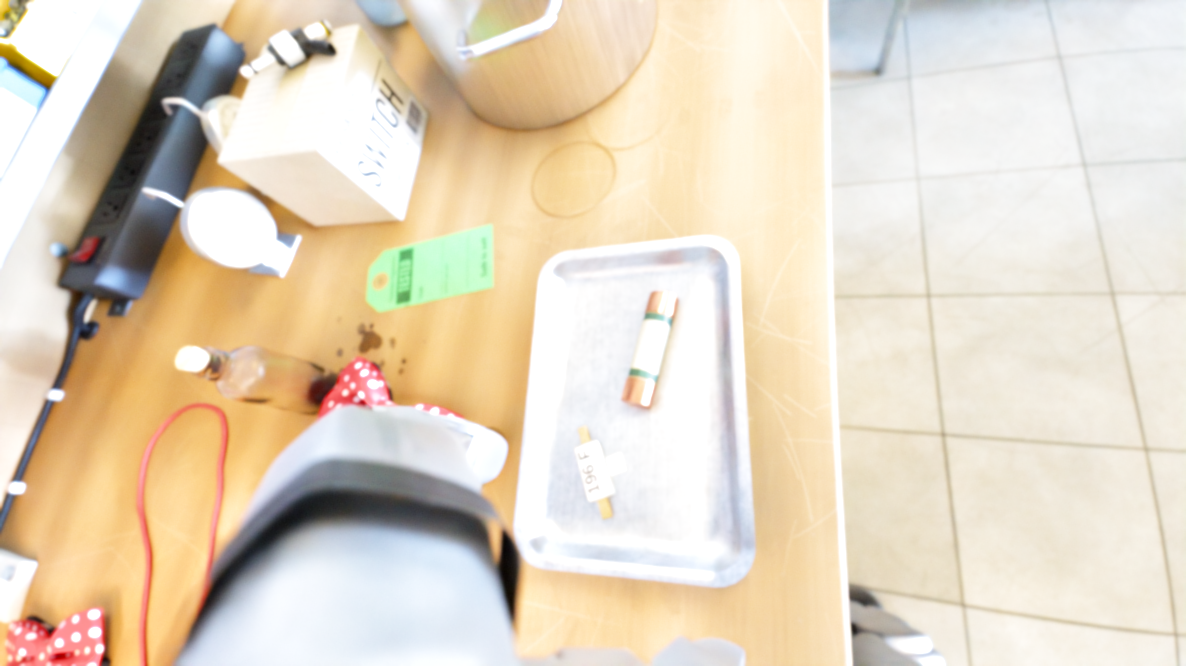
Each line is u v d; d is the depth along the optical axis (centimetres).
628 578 27.1
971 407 101.9
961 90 125.1
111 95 51.0
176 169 51.1
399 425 9.9
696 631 25.3
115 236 46.3
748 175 33.2
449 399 34.4
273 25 58.4
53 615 38.6
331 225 44.1
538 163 39.3
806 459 26.4
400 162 41.3
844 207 123.9
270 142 35.2
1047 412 98.0
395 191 40.7
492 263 37.3
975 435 100.1
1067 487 93.4
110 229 46.9
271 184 38.5
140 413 43.1
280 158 35.0
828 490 25.7
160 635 35.0
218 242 39.1
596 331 32.3
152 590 36.5
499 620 6.5
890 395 106.8
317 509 6.4
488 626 6.2
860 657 53.7
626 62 37.7
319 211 41.8
